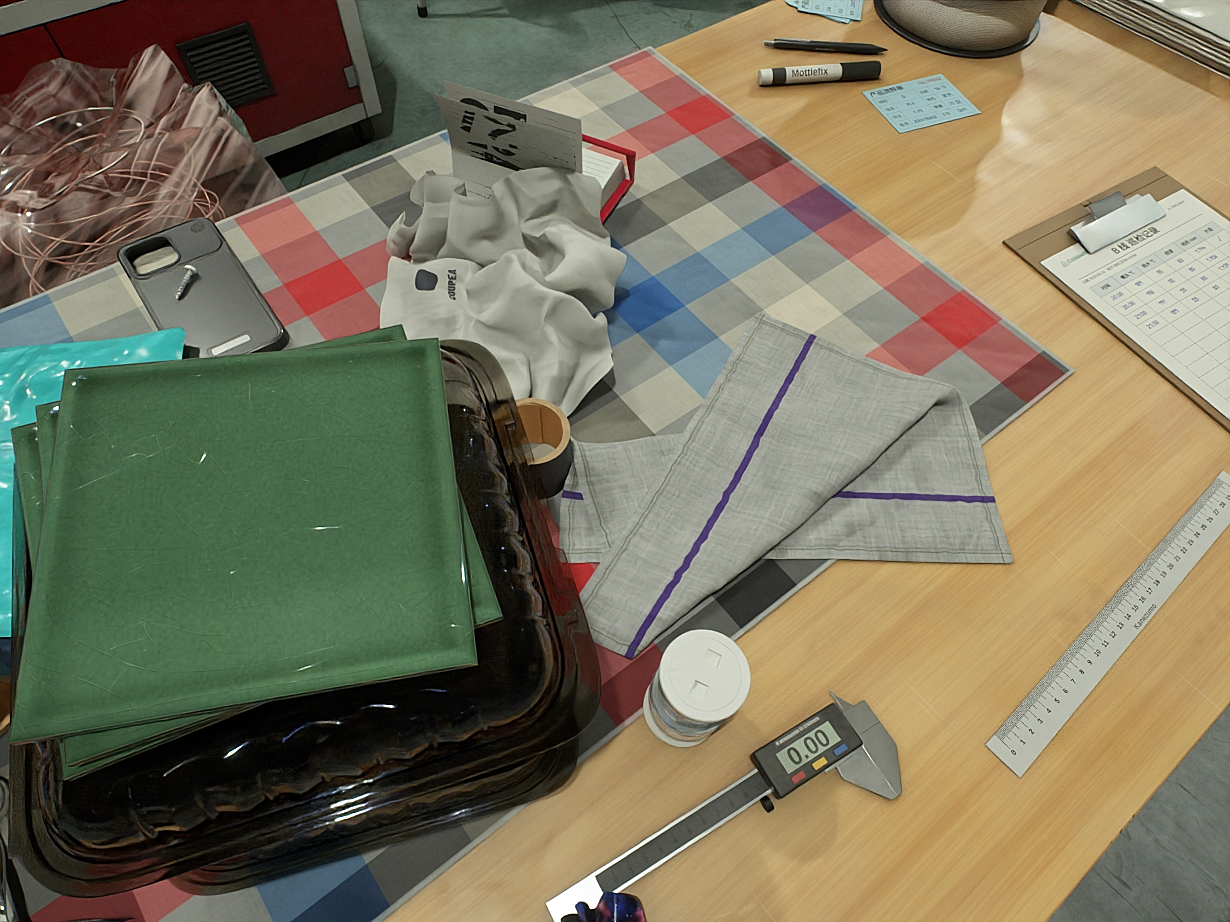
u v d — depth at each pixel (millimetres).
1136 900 1132
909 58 888
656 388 625
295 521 293
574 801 465
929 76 870
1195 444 625
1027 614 541
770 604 534
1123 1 929
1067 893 453
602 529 554
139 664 263
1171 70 901
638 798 467
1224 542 579
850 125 819
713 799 466
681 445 589
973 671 518
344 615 279
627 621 516
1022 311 691
